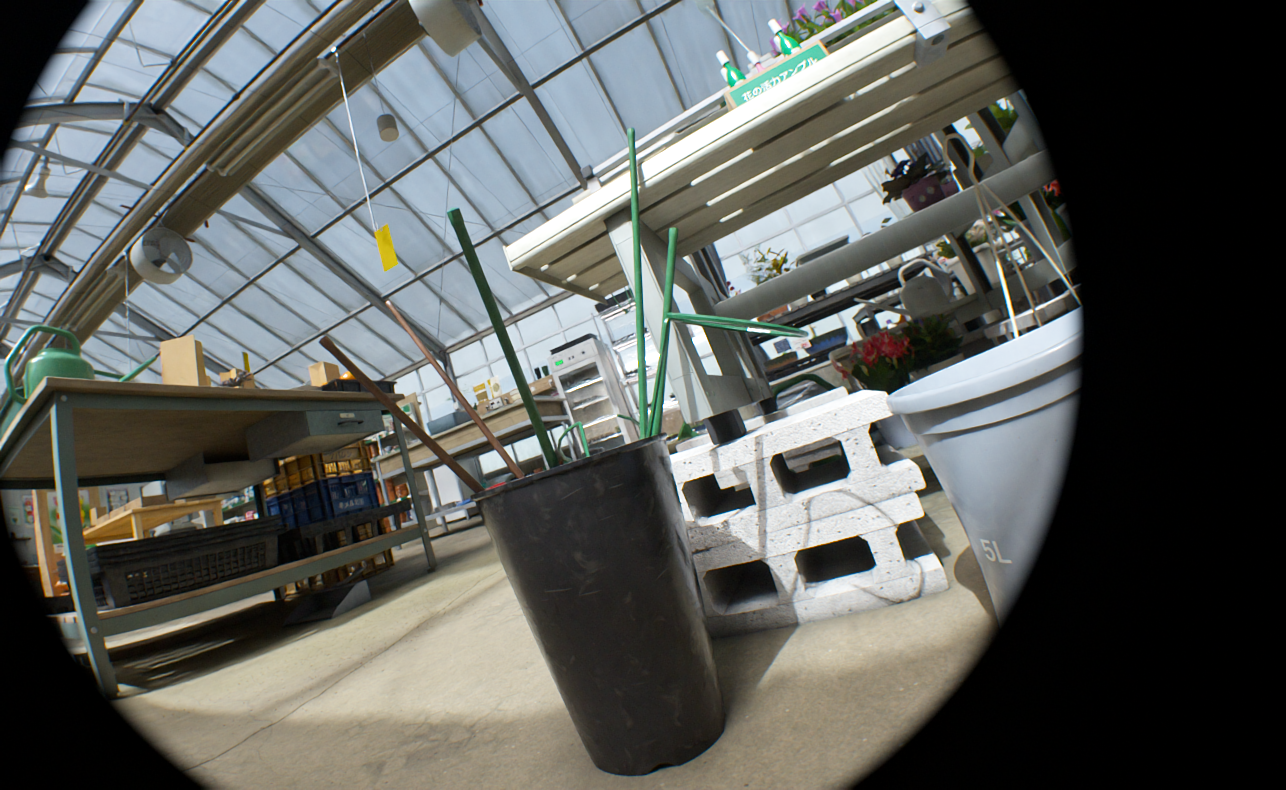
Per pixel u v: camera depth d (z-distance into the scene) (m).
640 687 0.315
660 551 0.341
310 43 2.827
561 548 0.335
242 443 1.976
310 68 2.938
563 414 4.169
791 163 0.617
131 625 0.935
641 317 0.483
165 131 4.172
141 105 3.995
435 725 0.491
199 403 1.321
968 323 1.420
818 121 0.531
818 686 0.337
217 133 3.200
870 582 0.433
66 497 0.926
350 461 2.553
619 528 0.334
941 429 0.266
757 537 0.488
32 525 5.922
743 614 0.487
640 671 0.316
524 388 0.328
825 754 0.254
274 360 6.999
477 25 2.719
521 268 0.655
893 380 1.129
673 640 0.325
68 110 3.285
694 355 0.544
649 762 0.307
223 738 0.561
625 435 5.050
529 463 6.259
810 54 0.489
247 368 5.595
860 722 0.270
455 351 7.032
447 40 2.507
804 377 1.342
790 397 1.555
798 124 0.536
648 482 0.353
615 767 0.318
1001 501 0.235
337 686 0.717
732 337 1.079
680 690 0.317
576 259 0.703
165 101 4.097
